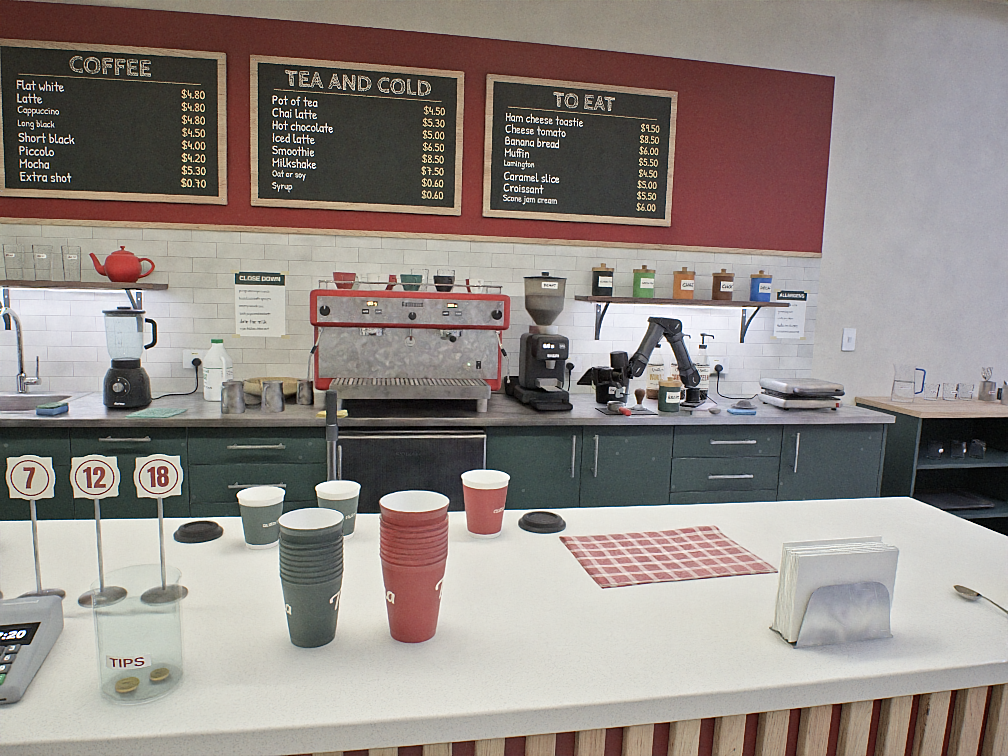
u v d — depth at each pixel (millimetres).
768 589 1049
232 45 2747
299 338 2959
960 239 3503
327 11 2809
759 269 3305
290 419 2403
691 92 3120
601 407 2850
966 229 3502
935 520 1406
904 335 3518
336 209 2897
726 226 3240
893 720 844
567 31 2997
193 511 2424
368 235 2943
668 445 2723
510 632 895
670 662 830
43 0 2612
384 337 2674
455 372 2744
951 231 3486
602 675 798
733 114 3171
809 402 2913
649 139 3090
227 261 2862
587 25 3009
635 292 3080
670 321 2772
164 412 2414
